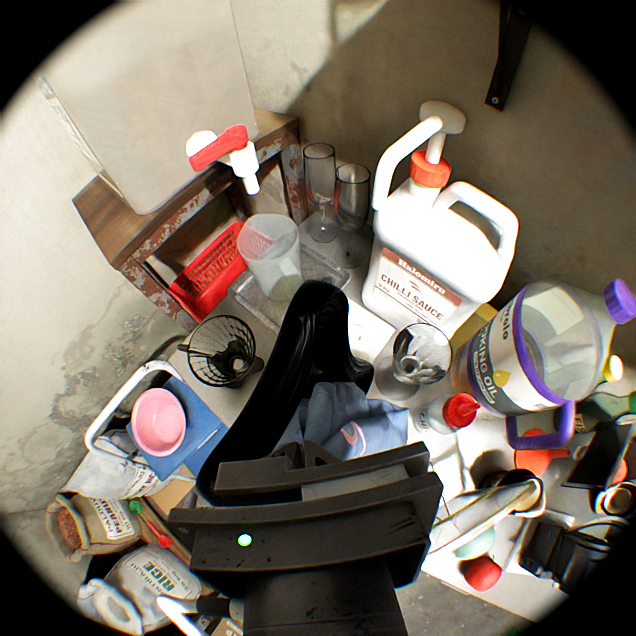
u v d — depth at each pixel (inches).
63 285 20.24
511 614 25.06
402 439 15.55
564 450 11.26
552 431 15.14
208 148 9.13
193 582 31.00
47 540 22.40
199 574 2.53
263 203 30.86
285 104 15.93
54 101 6.27
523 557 10.93
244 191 31.39
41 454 24.51
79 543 24.14
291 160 19.03
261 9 9.05
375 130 13.79
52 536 22.21
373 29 7.89
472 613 27.47
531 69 5.28
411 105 10.82
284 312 20.51
